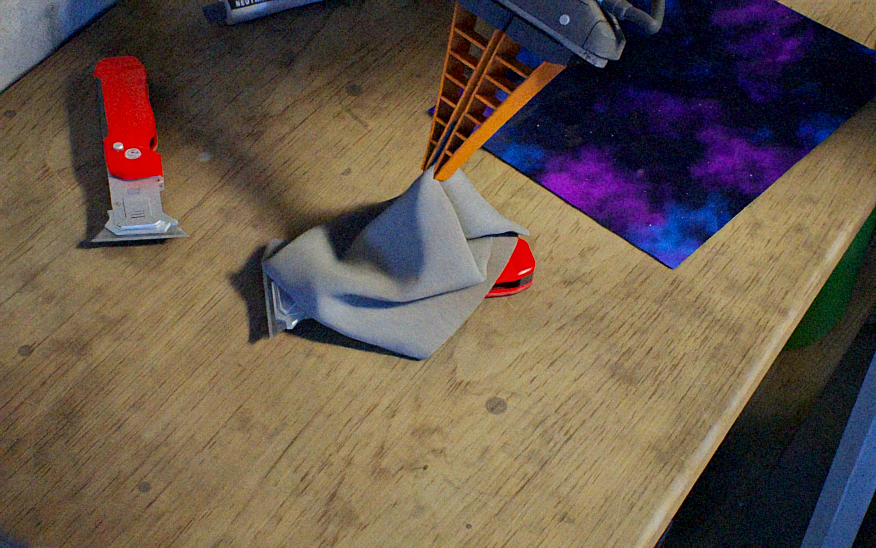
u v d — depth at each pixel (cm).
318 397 95.4
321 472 91.8
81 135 109.9
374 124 111.9
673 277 103.2
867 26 121.4
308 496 90.6
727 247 105.2
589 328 100.0
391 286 97.5
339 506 90.3
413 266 97.2
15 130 109.9
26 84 113.2
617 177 109.0
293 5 119.0
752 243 105.6
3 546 89.1
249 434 93.4
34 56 115.0
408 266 97.5
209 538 88.5
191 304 100.0
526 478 92.1
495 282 100.1
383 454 92.8
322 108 112.8
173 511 89.6
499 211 106.6
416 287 96.7
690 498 172.4
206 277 101.5
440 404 95.4
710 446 94.7
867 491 146.0
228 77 114.6
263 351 97.6
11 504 89.6
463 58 95.6
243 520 89.4
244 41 117.4
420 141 110.9
